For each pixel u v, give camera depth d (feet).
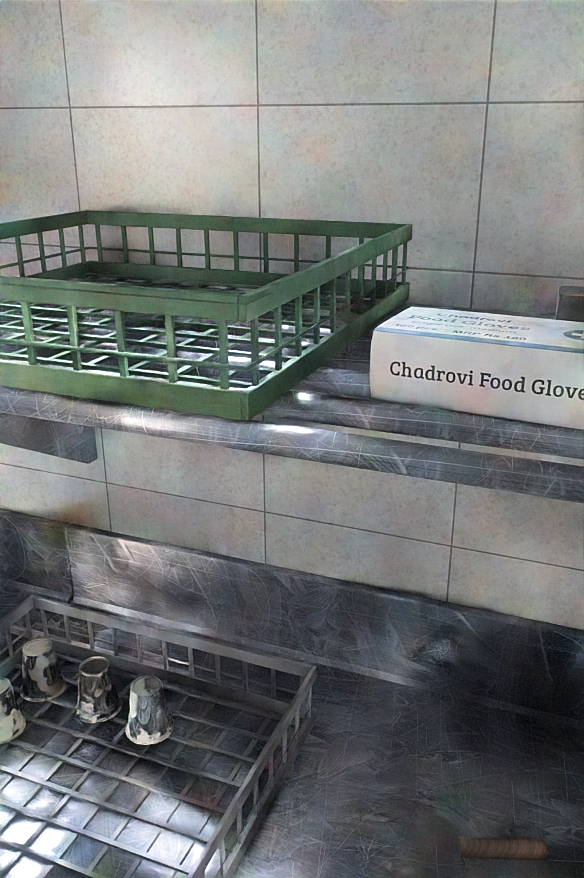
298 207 3.503
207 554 4.308
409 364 2.082
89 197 3.883
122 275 3.844
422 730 3.739
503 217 3.197
